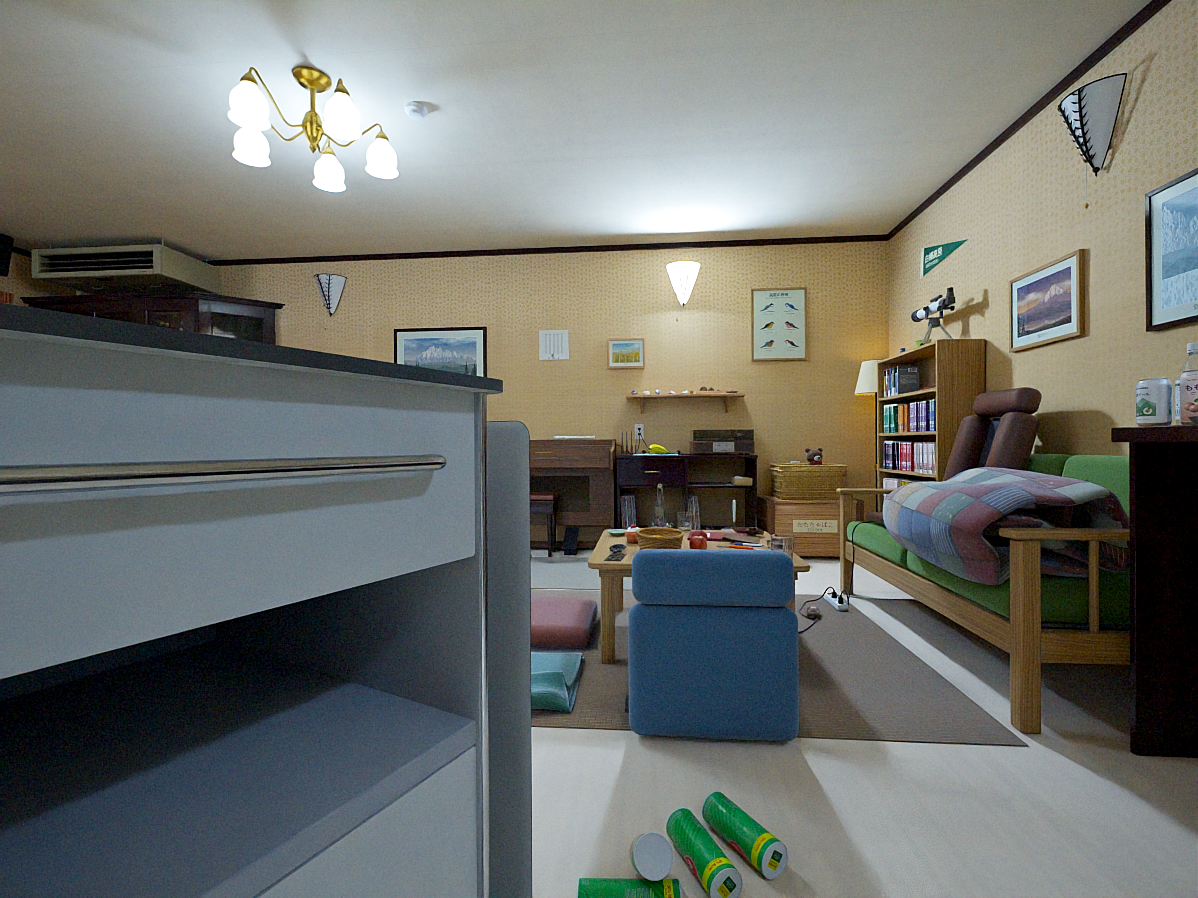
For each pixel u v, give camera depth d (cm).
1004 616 170.1
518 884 54.7
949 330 337.4
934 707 171.5
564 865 108.5
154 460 25.4
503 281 449.9
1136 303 207.8
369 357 460.5
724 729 149.1
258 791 35.2
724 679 149.1
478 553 43.9
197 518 26.9
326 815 32.9
